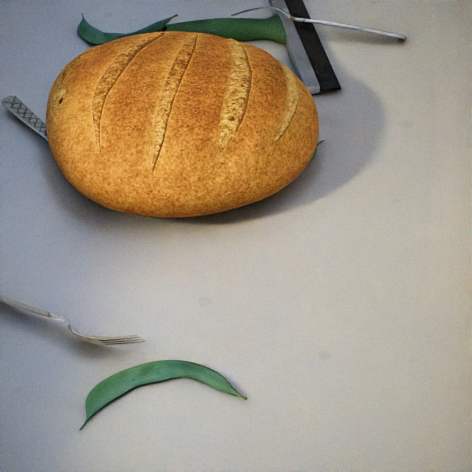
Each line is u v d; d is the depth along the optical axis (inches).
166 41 38.74
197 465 28.84
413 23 45.43
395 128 40.03
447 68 42.23
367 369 31.18
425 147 38.88
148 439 29.51
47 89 42.34
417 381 30.57
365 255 34.89
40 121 39.98
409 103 41.16
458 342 30.37
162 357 31.77
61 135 35.61
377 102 41.40
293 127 35.90
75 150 34.96
